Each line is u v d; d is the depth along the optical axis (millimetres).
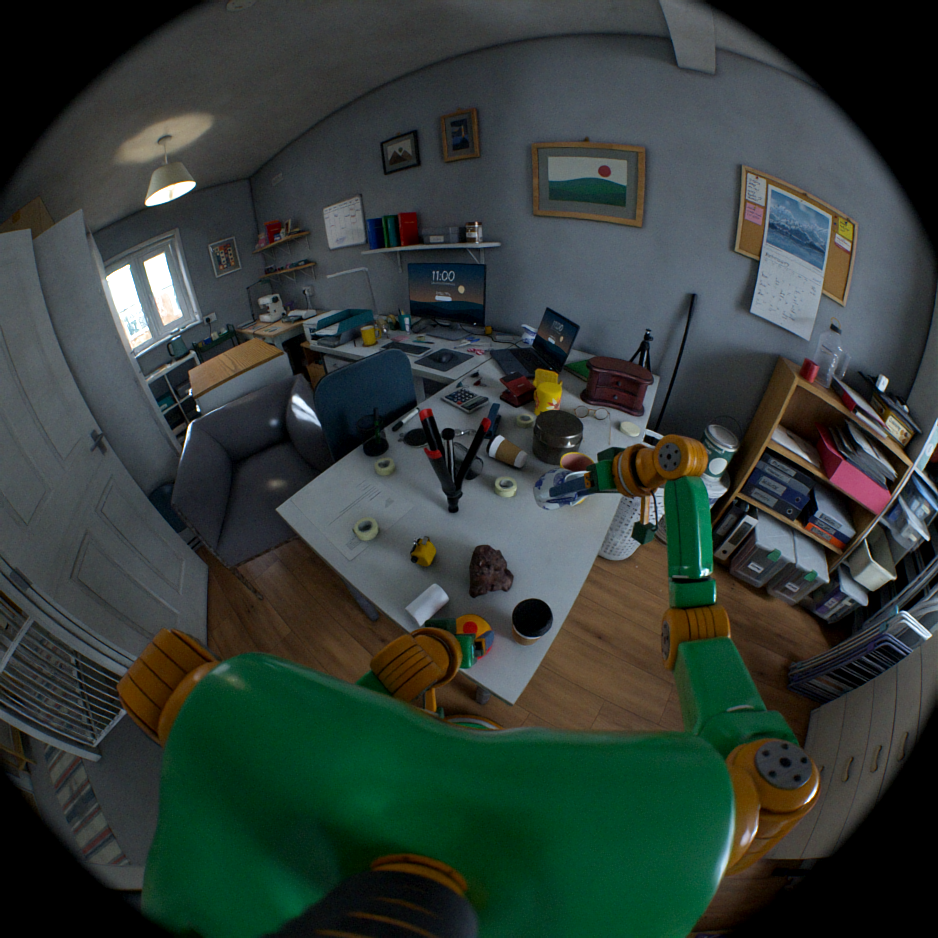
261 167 1792
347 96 956
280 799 61
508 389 1067
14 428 286
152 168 761
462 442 946
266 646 1162
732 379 1035
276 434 1440
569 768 77
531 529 699
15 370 266
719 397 1124
